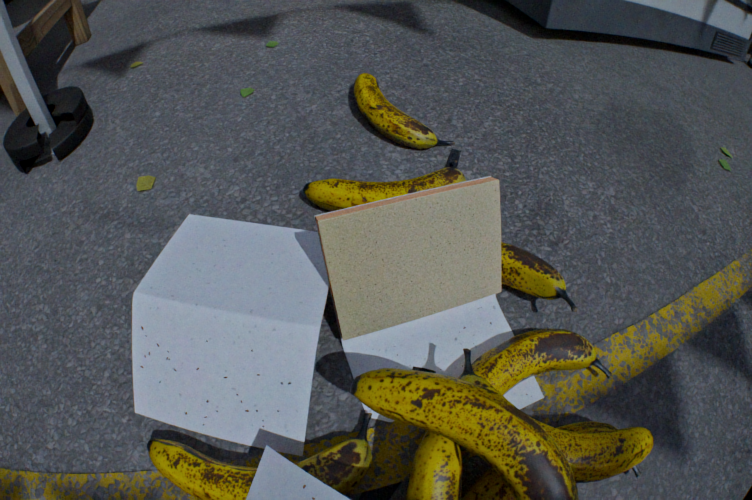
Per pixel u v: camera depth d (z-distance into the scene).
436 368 0.333
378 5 0.806
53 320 0.357
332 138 0.513
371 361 0.338
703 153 0.524
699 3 0.650
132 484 0.265
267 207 0.445
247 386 0.289
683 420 0.276
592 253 0.401
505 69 0.633
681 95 0.647
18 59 0.410
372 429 0.303
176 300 0.292
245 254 0.345
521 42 0.710
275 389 0.288
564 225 0.425
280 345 0.287
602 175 0.476
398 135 0.482
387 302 0.330
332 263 0.307
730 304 0.345
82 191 0.473
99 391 0.315
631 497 0.242
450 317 0.360
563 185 0.463
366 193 0.406
